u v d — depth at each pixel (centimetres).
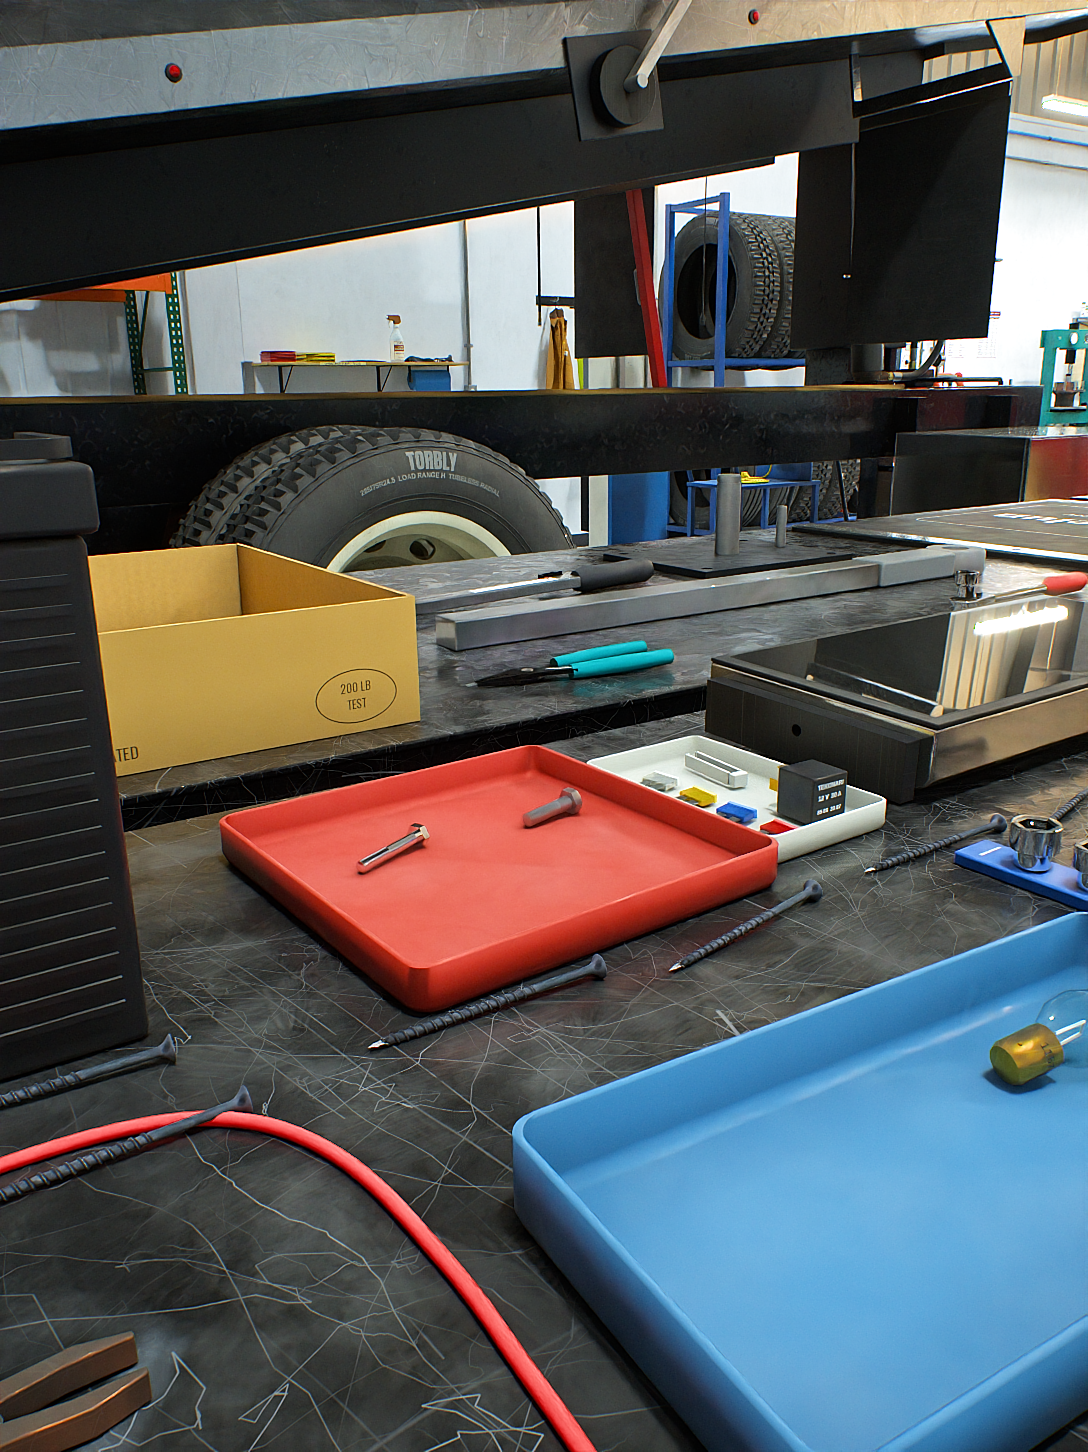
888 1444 21.8
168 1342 28.2
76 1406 25.3
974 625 84.2
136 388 837.7
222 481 291.2
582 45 266.0
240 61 227.3
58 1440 25.0
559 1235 29.4
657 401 400.6
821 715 66.8
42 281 286.4
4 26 207.0
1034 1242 30.6
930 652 76.4
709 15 284.4
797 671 71.5
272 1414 26.1
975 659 74.6
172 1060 39.8
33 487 34.6
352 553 270.0
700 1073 34.9
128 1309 29.2
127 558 101.4
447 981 42.5
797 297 540.2
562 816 61.7
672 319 813.0
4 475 34.2
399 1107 37.3
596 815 61.7
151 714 70.1
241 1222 32.2
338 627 75.7
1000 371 1070.1
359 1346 28.0
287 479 264.5
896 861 55.3
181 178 295.3
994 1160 33.9
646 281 495.6
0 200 274.3
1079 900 50.4
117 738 69.3
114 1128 35.7
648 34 274.9
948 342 1021.0
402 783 62.9
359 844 58.2
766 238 758.0
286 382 700.1
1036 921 49.6
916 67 425.1
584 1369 27.2
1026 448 409.4
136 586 102.4
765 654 75.6
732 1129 35.5
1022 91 1296.7
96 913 39.0
